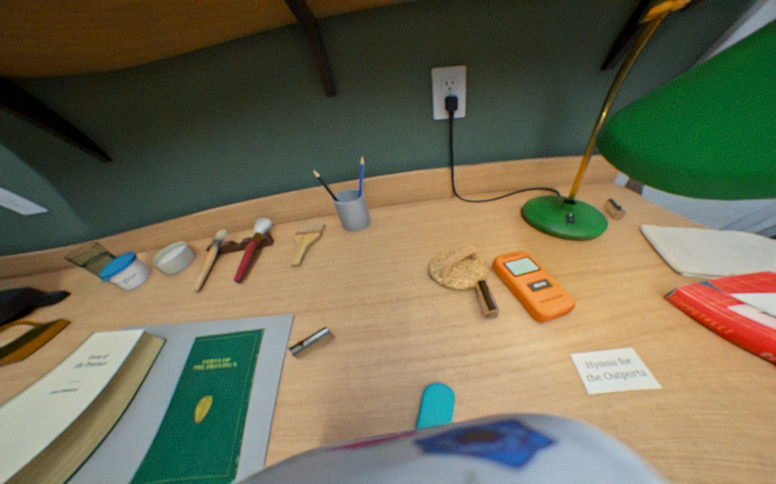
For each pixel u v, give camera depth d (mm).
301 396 279
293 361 318
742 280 266
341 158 530
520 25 336
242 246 542
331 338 328
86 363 295
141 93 369
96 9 210
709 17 354
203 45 318
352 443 66
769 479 172
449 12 321
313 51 327
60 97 367
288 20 299
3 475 209
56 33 243
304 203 582
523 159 551
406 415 248
